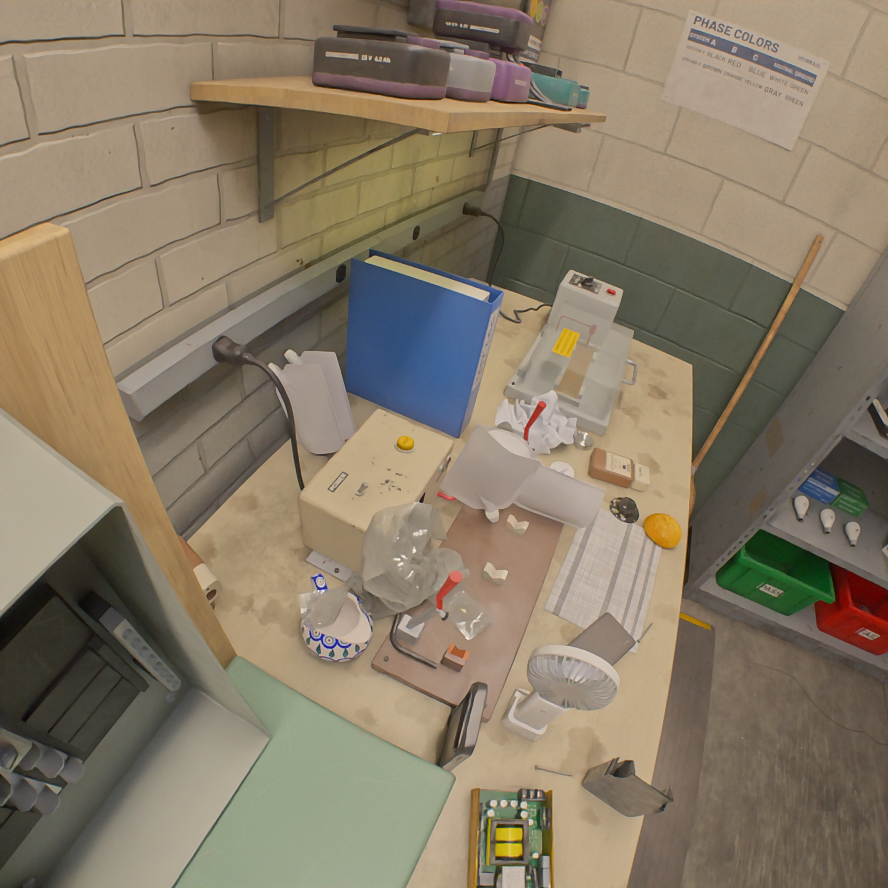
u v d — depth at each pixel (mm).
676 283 1486
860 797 1249
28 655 177
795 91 959
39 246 133
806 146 1037
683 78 1075
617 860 455
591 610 706
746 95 1029
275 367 742
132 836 273
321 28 478
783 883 1050
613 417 1071
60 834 240
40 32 229
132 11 279
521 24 453
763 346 1400
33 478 119
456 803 489
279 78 438
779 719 1469
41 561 102
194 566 478
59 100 272
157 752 323
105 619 210
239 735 350
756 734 1423
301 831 333
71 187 323
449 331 785
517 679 614
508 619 658
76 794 249
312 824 339
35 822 200
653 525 816
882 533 1510
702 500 1986
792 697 1539
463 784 506
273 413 827
